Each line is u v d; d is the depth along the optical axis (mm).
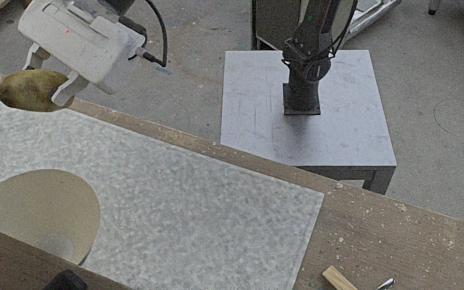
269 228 737
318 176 804
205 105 2150
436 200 1807
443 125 2050
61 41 586
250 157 832
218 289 676
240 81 1067
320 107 1011
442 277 686
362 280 685
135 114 2121
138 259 708
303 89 949
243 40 2444
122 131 871
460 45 2392
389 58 2337
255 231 735
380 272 692
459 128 2038
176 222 747
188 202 770
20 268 251
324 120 987
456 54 2348
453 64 2301
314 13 840
